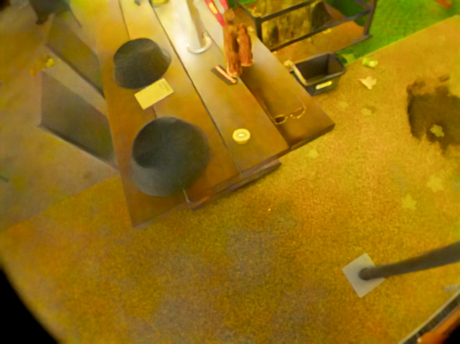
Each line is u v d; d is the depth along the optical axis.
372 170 1.559
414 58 2.069
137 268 1.376
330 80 1.830
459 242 0.518
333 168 1.596
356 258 1.293
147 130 0.840
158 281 1.328
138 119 0.993
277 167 1.641
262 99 0.982
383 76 1.986
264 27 2.238
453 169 1.491
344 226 1.394
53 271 1.389
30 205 1.664
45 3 3.126
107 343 1.154
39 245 1.489
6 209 1.660
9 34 3.387
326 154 1.656
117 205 1.607
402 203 1.422
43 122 0.842
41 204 1.661
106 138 1.241
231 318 1.199
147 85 1.098
